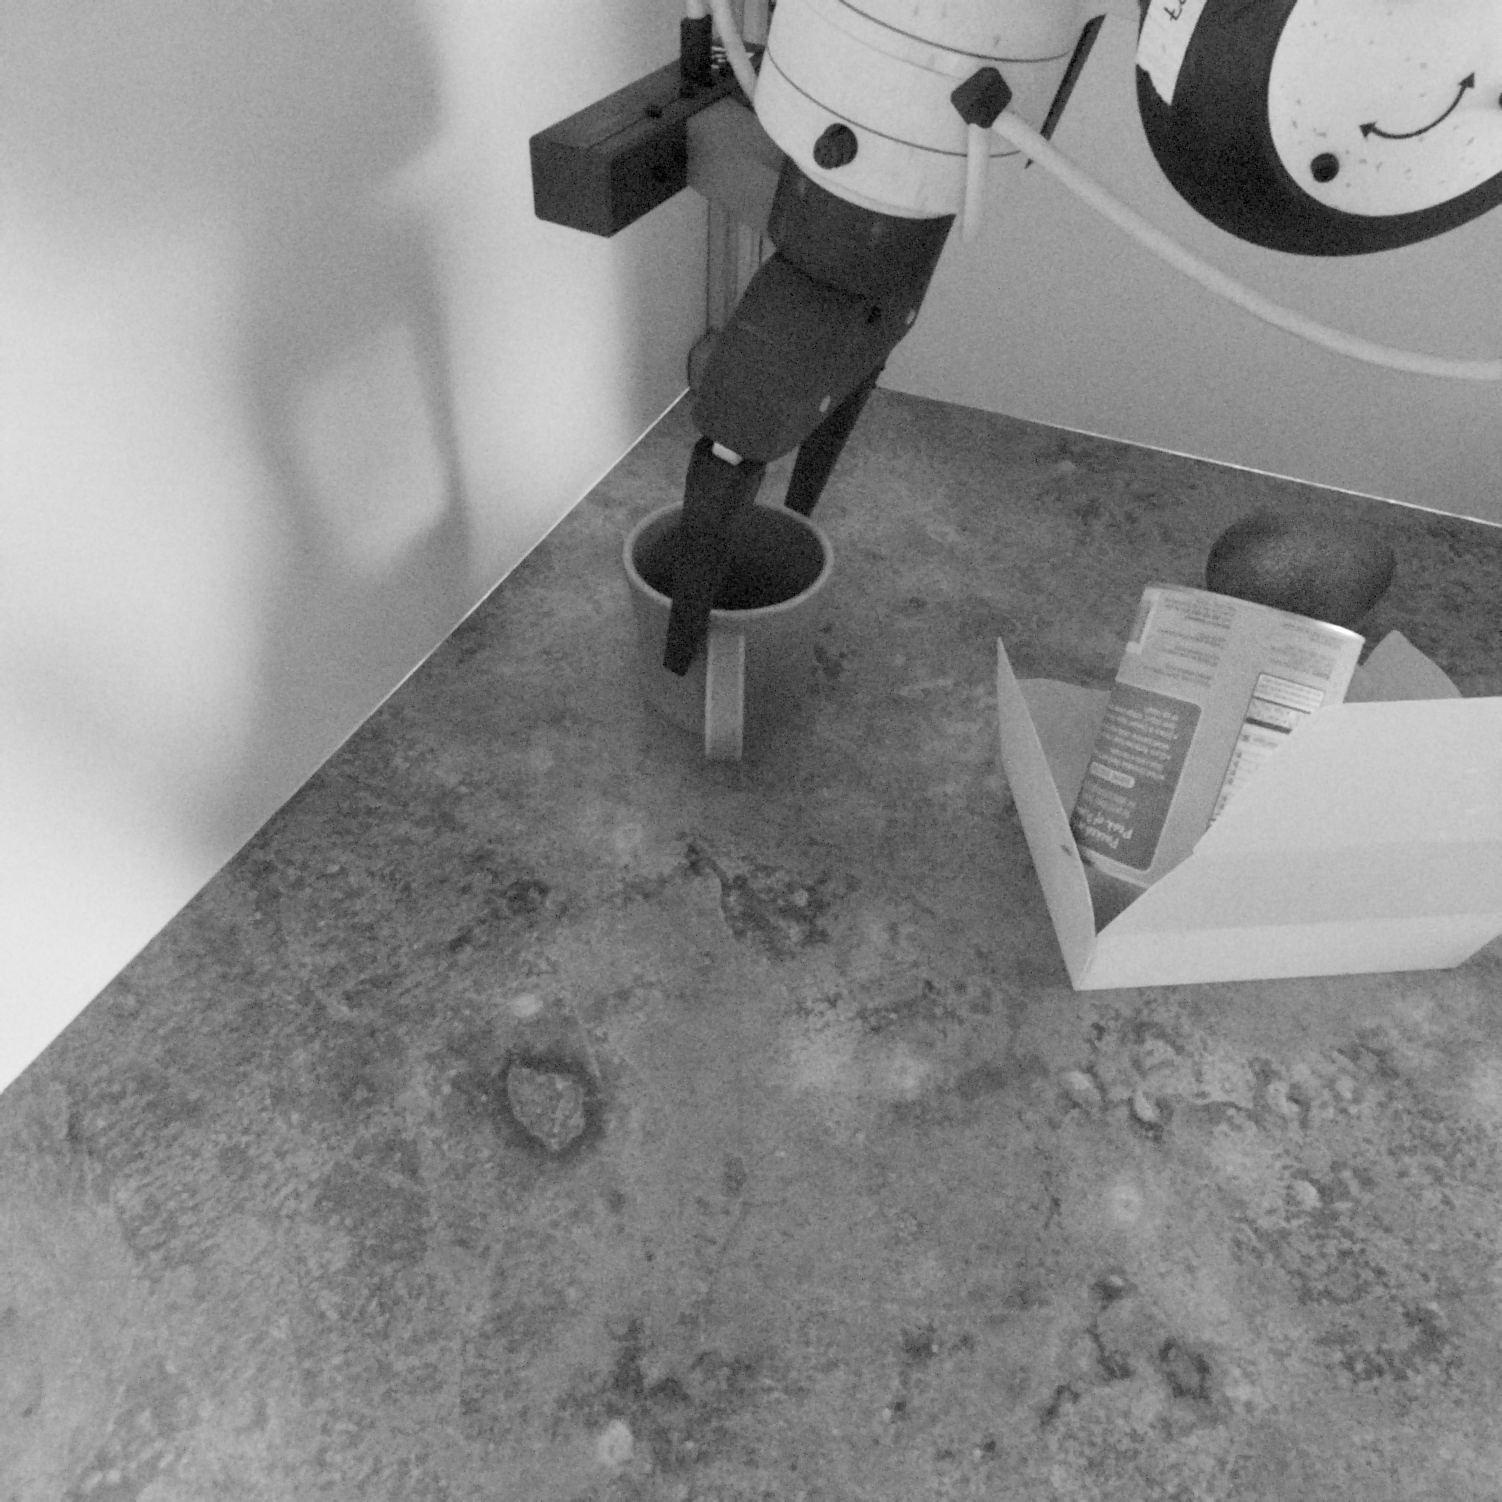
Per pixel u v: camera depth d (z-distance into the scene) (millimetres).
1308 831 363
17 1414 362
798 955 490
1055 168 360
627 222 410
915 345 799
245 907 498
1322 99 263
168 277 401
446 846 524
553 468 676
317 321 471
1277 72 263
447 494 587
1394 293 675
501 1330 384
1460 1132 444
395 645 583
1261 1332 391
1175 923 439
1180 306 722
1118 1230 413
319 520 506
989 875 523
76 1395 366
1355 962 484
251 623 486
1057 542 702
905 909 508
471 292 558
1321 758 324
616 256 673
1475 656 640
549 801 545
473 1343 381
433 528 585
